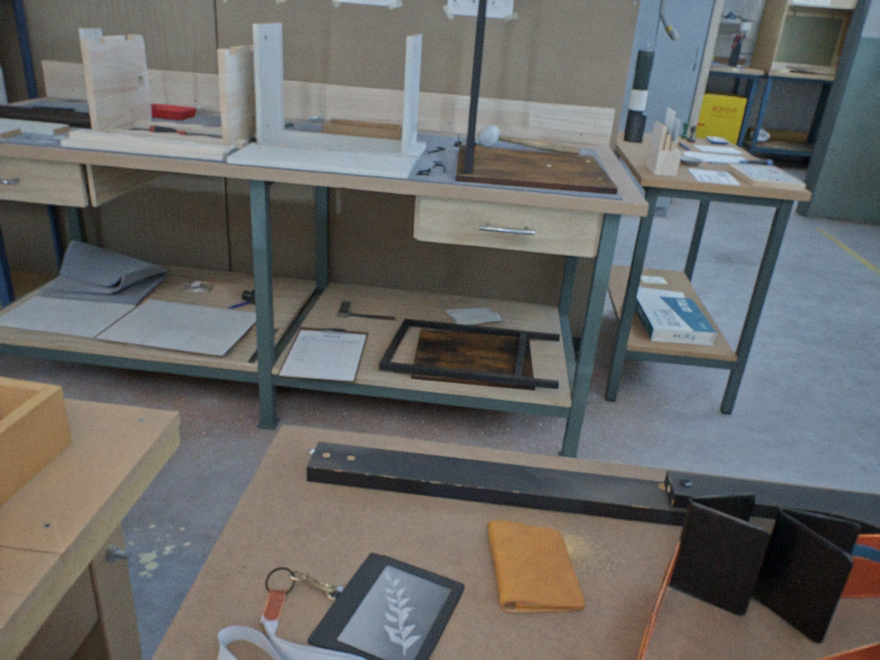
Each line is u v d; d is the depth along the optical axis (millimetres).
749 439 2239
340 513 717
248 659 553
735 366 2295
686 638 602
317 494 741
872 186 4842
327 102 2399
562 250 1764
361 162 1774
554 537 698
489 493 741
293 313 2371
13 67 2488
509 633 594
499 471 767
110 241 2736
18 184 1835
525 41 2286
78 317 2221
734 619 625
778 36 6116
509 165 1855
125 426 828
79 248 2468
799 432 2300
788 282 3654
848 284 3694
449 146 2135
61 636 768
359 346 2175
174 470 1892
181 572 1567
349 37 2334
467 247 2601
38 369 2320
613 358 2334
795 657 592
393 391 2015
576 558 682
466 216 1752
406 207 2560
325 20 2319
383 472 751
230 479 1875
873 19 4418
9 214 2731
